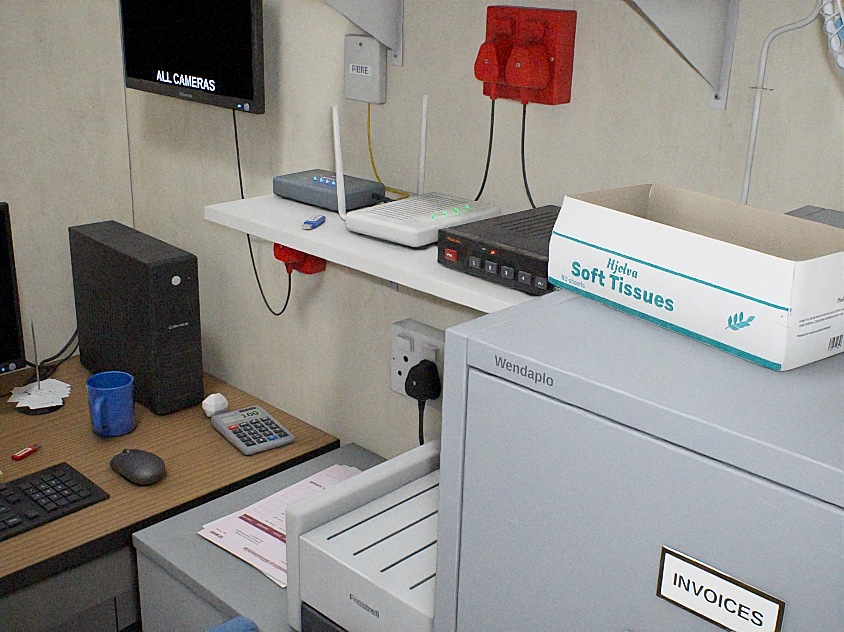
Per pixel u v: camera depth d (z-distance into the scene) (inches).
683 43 43.94
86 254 78.38
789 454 22.38
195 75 71.07
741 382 25.94
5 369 72.66
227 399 78.53
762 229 31.47
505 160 57.32
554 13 51.03
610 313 30.67
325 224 55.02
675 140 49.59
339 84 65.51
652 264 29.48
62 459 68.72
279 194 60.16
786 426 23.56
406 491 53.70
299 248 52.84
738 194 47.92
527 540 28.64
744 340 27.27
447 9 57.81
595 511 26.65
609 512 26.32
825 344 27.36
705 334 28.32
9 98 77.04
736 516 23.68
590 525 26.88
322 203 57.75
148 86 75.63
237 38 66.84
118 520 61.68
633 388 25.39
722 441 23.49
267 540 59.70
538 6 53.43
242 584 55.86
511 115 56.30
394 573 46.64
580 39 52.08
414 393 62.79
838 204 44.72
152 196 84.53
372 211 53.16
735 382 25.93
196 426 73.99
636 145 51.18
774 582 23.36
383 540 49.20
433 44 59.14
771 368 26.76
